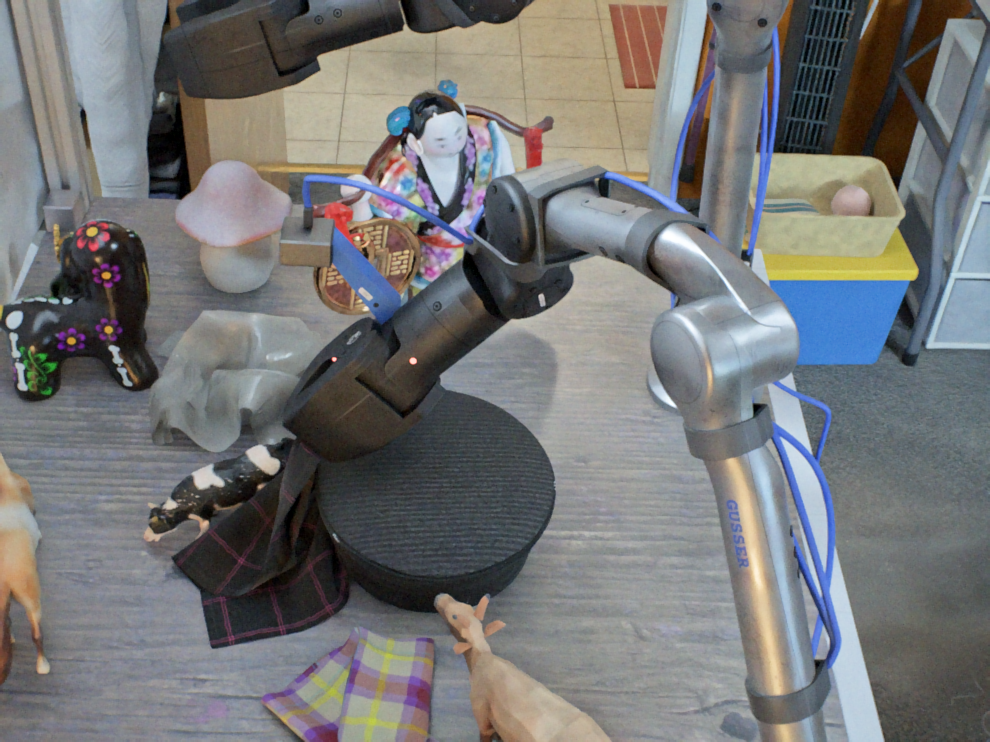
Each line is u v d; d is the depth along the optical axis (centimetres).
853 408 254.1
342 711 106.5
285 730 107.7
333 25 120.2
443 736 108.0
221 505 119.8
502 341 146.4
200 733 107.1
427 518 114.0
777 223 242.8
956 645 212.1
